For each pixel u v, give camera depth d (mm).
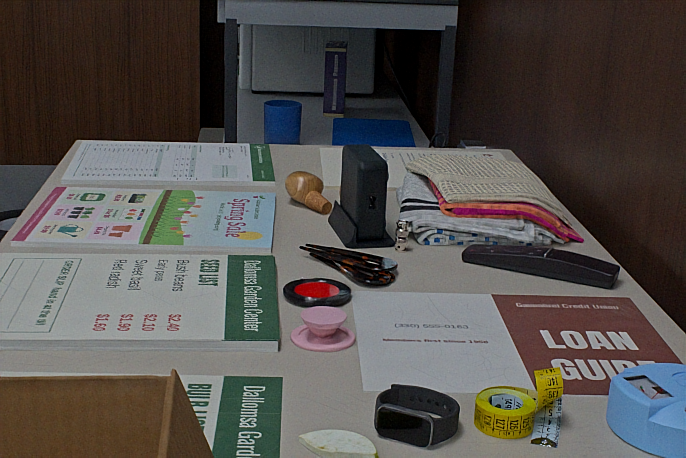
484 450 742
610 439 765
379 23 2055
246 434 749
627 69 1215
